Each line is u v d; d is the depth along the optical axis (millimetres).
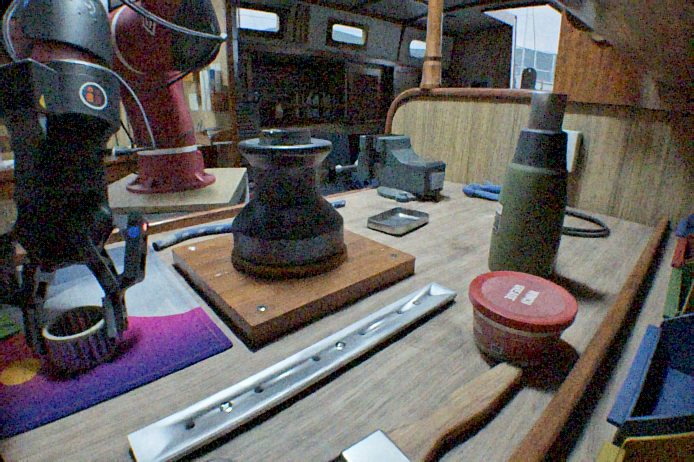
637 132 620
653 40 221
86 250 266
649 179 623
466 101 873
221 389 252
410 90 977
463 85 3968
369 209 695
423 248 512
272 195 372
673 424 154
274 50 2606
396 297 381
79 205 274
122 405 231
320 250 379
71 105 243
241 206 641
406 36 3453
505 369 258
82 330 290
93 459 188
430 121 965
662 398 232
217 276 372
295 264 371
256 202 384
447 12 3087
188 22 544
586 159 702
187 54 584
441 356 292
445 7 2941
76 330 287
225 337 307
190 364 274
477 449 208
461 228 598
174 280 403
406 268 422
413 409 240
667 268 455
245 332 306
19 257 425
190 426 214
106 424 214
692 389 235
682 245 441
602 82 631
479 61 3756
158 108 731
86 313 288
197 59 601
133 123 740
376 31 3185
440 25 881
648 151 613
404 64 3593
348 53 3090
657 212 624
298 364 266
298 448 209
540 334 259
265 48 2554
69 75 245
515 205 378
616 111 638
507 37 3464
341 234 407
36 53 252
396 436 203
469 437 217
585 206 725
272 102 3249
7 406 210
